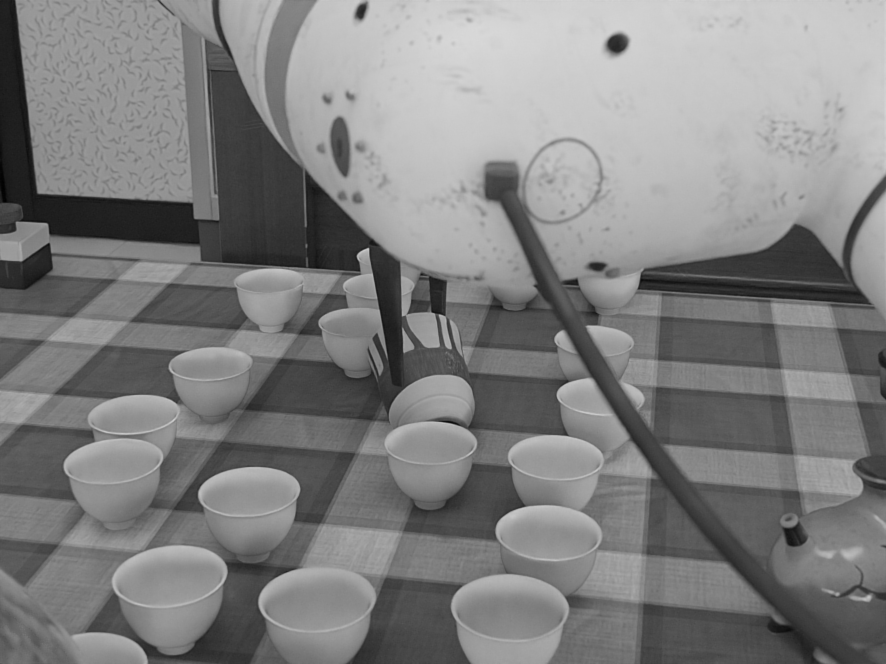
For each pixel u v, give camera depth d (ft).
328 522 3.228
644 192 1.618
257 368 4.074
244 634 2.802
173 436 3.392
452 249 1.597
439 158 1.529
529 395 3.906
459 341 3.644
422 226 1.581
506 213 1.483
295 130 1.830
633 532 3.194
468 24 1.560
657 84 1.591
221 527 2.961
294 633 2.543
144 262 4.966
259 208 5.130
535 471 3.297
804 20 1.691
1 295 4.638
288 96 1.826
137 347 4.219
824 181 1.778
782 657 2.740
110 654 2.516
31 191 12.917
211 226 10.787
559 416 3.778
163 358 4.140
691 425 3.730
